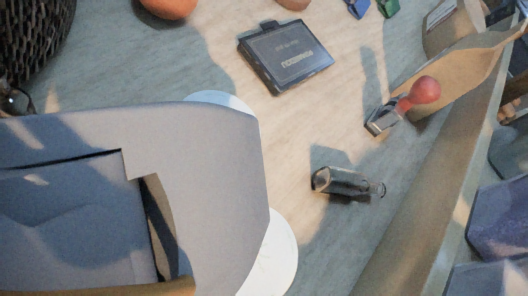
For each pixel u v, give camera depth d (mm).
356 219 324
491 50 346
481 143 356
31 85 220
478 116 414
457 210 276
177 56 303
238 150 127
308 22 439
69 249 56
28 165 66
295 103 355
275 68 343
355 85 428
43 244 51
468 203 289
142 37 292
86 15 271
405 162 408
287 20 417
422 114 438
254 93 331
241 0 388
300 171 316
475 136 370
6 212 55
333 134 364
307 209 300
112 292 52
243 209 126
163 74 287
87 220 64
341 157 354
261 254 195
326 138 355
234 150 123
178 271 94
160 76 284
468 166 322
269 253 198
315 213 302
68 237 57
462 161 341
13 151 63
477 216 374
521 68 1557
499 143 484
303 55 377
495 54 361
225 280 111
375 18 546
